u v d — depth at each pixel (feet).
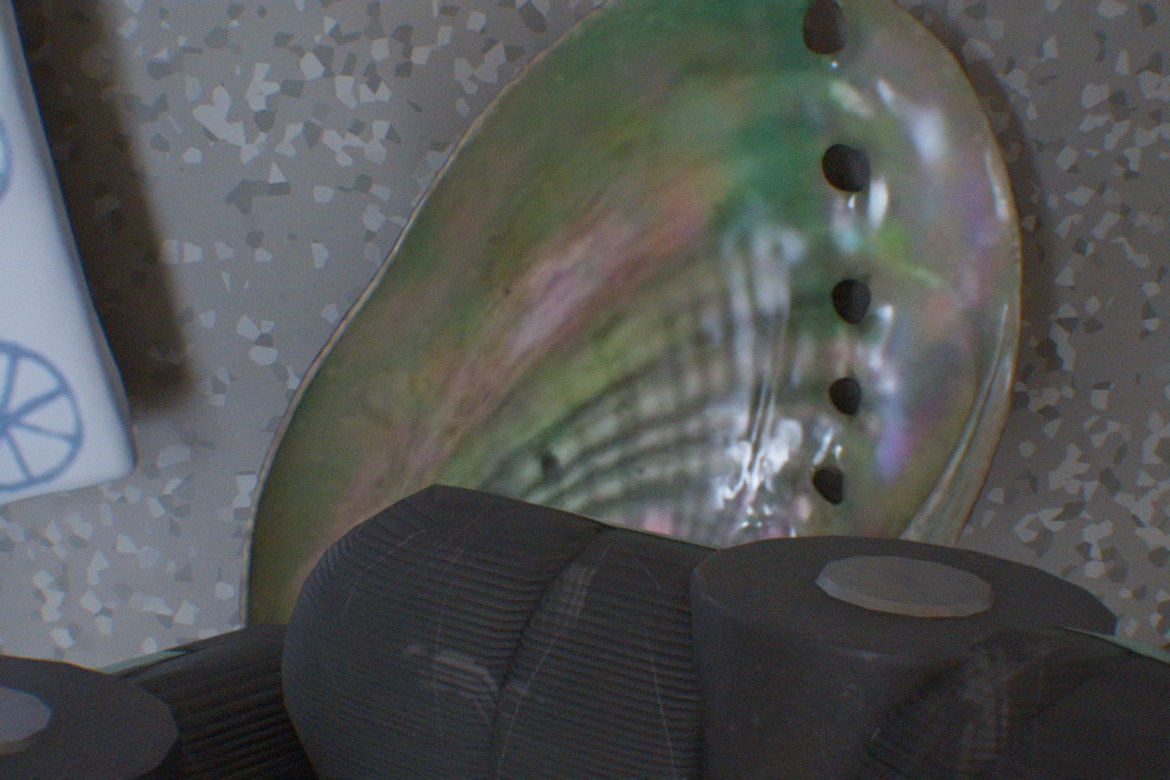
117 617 0.686
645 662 0.270
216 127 0.643
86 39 0.631
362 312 0.612
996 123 0.665
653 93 0.615
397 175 0.653
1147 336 0.691
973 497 0.629
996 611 0.264
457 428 0.660
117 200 0.646
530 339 0.652
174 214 0.649
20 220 0.586
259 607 0.634
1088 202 0.675
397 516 0.313
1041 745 0.219
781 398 0.667
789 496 0.676
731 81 0.615
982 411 0.628
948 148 0.615
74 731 0.299
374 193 0.653
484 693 0.281
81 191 0.644
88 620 0.685
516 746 0.276
